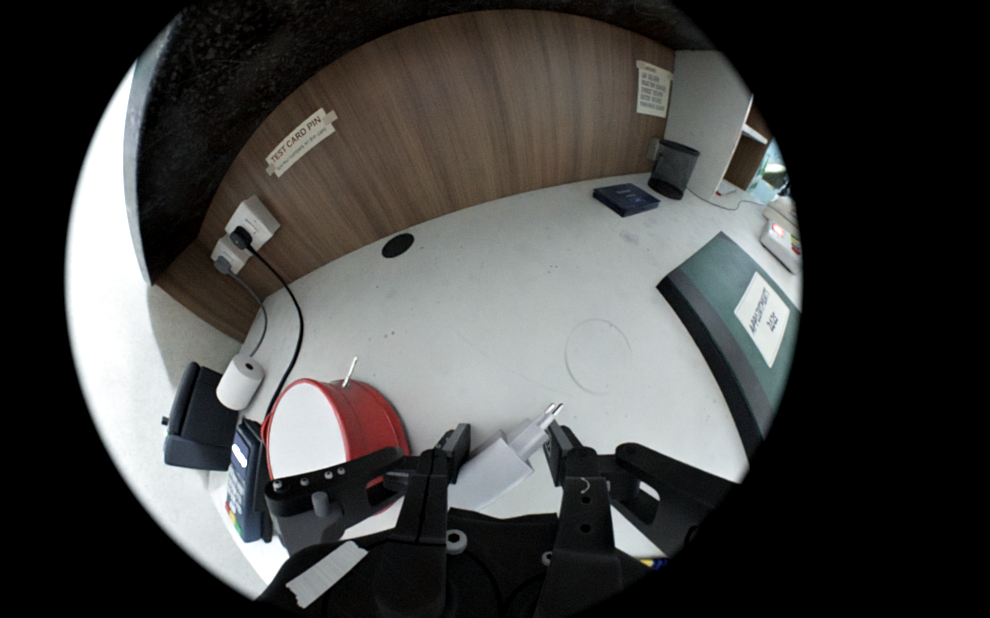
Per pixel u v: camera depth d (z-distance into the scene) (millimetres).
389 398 125
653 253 103
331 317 218
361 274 257
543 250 168
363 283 240
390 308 192
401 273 224
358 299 222
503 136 189
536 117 161
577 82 104
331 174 209
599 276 123
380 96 140
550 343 111
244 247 207
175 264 137
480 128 182
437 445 64
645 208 123
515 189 255
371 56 96
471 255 201
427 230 271
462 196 263
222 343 243
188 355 141
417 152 205
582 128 159
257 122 108
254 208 192
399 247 266
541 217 203
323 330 207
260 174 172
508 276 165
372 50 90
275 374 183
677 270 67
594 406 68
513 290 153
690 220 84
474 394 109
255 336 283
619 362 76
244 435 85
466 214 264
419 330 161
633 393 58
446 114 167
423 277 205
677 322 59
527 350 115
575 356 96
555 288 137
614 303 103
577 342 102
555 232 178
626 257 118
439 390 119
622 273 112
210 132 54
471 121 174
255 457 70
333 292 256
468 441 77
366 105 146
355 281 251
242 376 143
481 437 86
